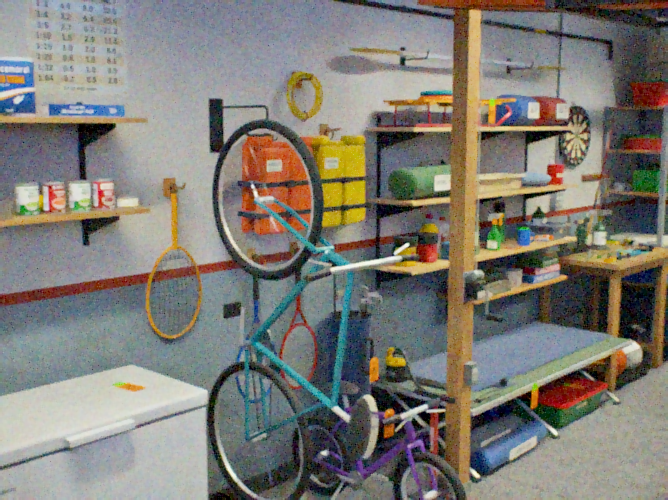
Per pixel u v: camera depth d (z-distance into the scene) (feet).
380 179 14.961
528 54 18.277
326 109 13.823
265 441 13.559
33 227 10.264
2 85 9.147
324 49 13.648
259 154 12.320
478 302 16.062
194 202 12.025
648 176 20.733
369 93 14.569
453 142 12.793
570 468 14.549
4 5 9.730
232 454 13.058
